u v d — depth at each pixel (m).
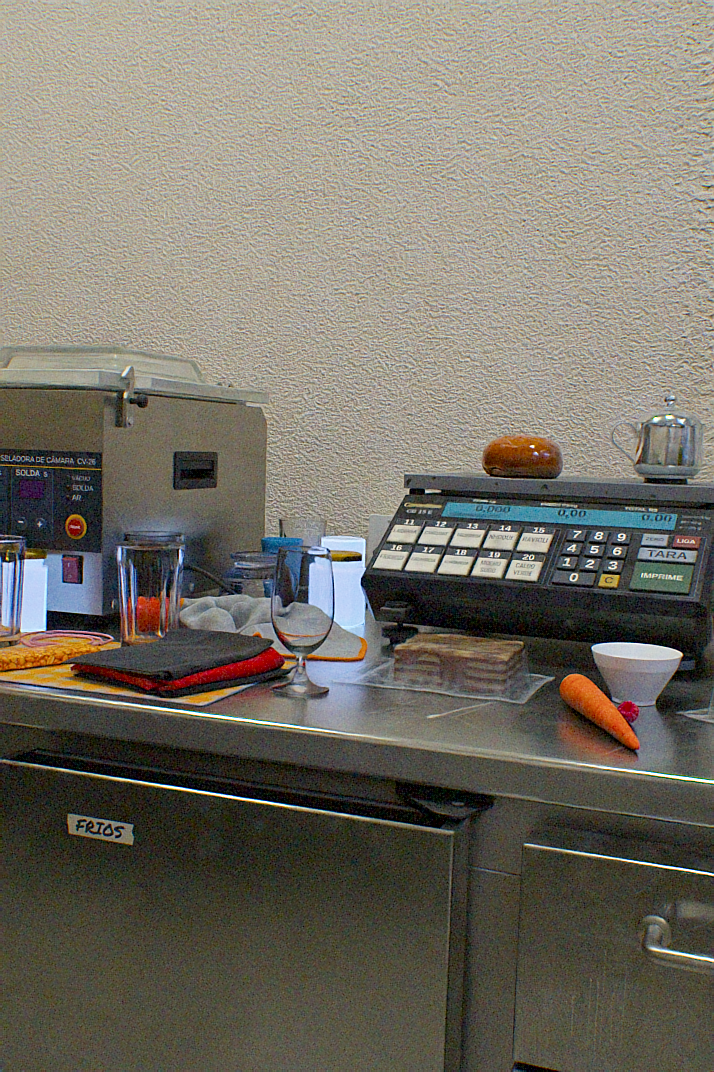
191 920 0.970
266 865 0.938
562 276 1.769
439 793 0.945
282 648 1.304
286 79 1.907
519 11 1.757
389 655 1.310
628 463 1.757
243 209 1.957
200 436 1.622
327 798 0.957
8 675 1.129
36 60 2.082
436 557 1.342
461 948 0.925
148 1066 1.000
